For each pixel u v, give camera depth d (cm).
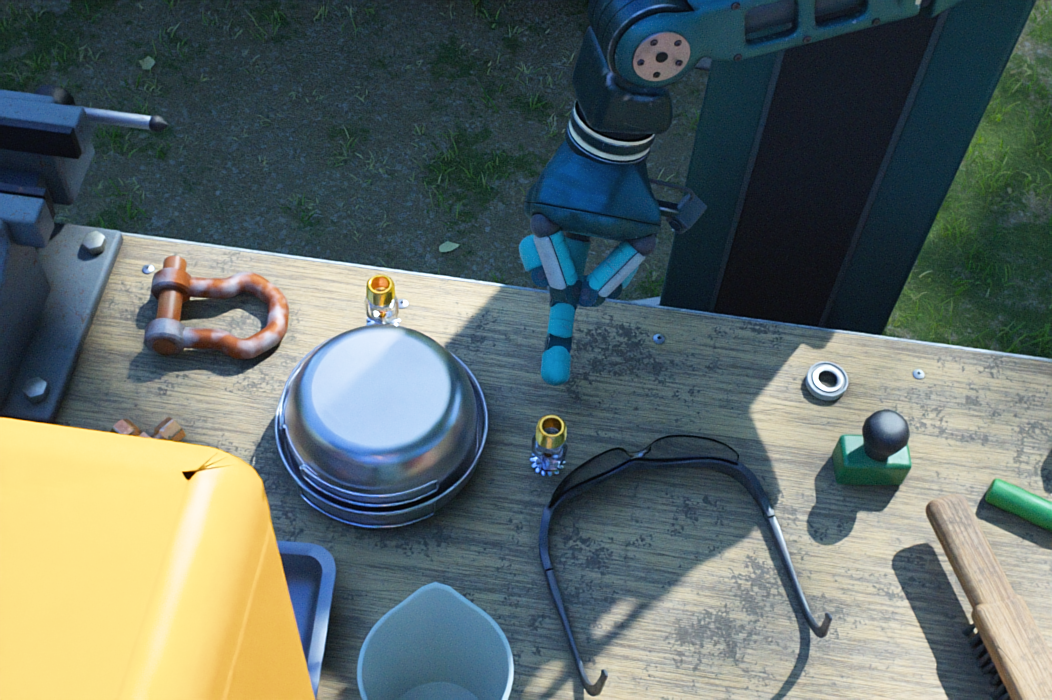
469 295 108.6
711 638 93.8
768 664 93.0
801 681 92.4
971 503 100.6
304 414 93.9
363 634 92.6
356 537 96.5
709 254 142.5
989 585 92.6
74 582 9.0
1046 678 89.1
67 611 8.9
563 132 225.5
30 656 8.7
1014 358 108.0
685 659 92.9
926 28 109.1
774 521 98.0
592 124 91.2
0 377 97.6
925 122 116.4
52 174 104.6
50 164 103.6
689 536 97.9
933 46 110.0
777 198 131.5
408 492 93.7
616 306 108.7
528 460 100.7
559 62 233.6
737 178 131.9
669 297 151.1
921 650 94.1
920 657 93.8
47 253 106.9
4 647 8.7
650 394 104.4
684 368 105.8
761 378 105.7
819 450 102.4
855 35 112.7
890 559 97.8
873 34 111.8
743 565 96.9
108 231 108.4
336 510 95.9
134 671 8.7
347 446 92.5
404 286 108.7
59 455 9.5
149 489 9.4
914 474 101.7
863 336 108.5
